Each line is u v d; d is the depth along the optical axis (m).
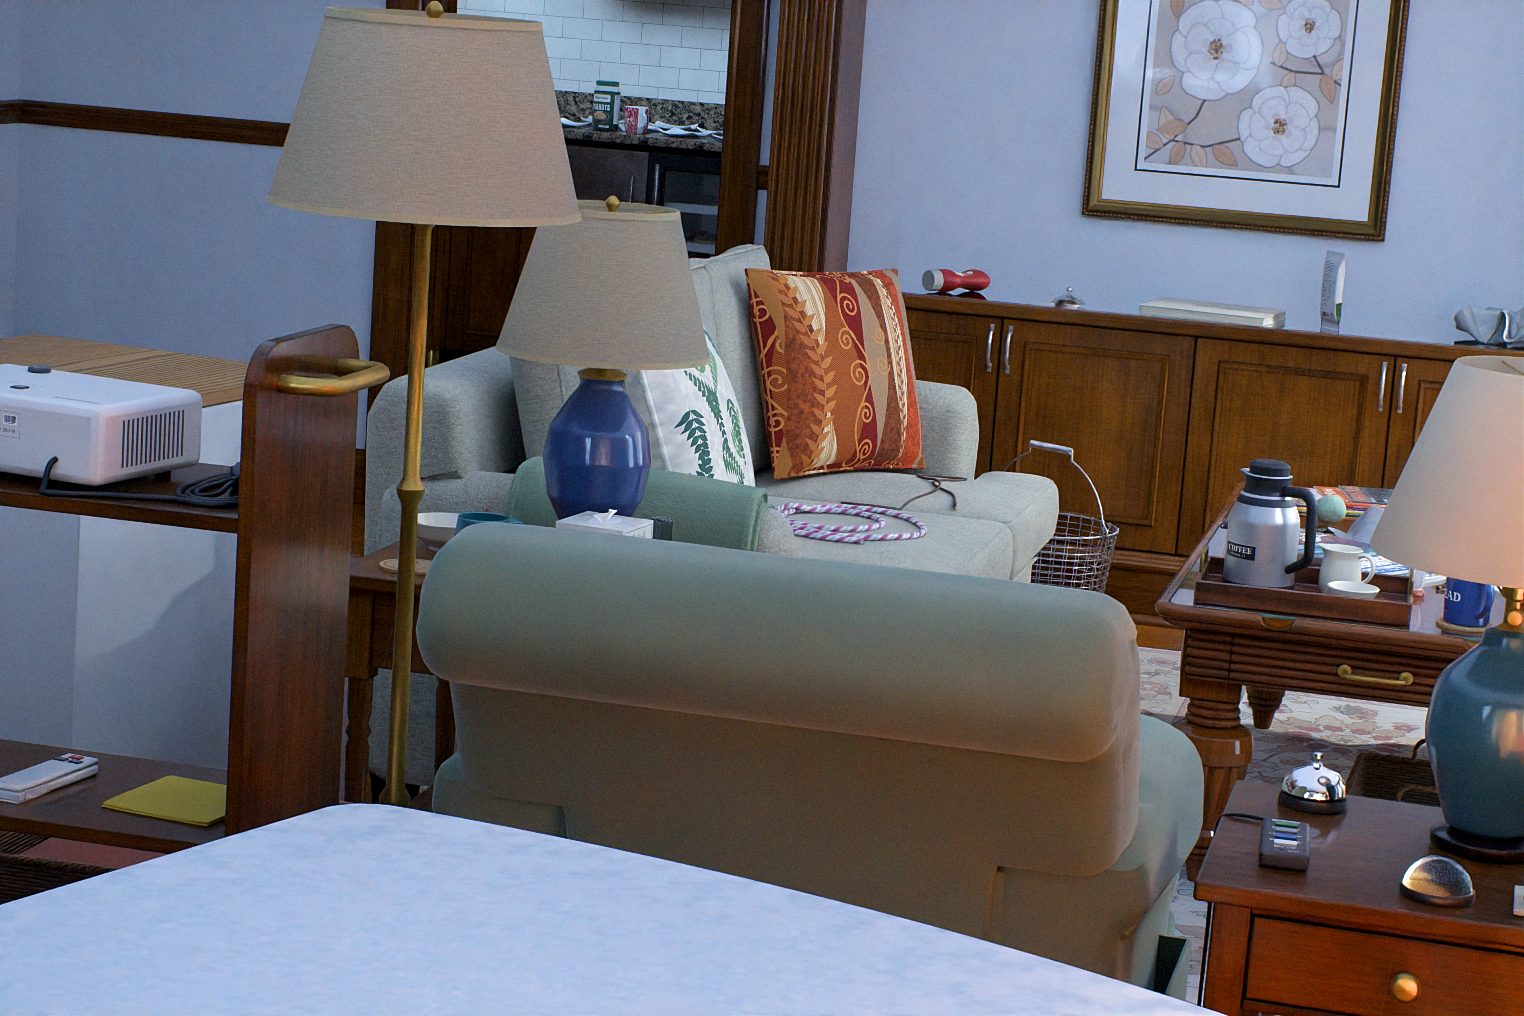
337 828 2.187
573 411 5.003
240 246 8.706
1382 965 3.509
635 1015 1.851
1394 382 7.652
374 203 3.879
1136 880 3.632
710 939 2.002
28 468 3.745
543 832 3.802
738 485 5.394
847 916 2.069
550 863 2.140
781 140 7.914
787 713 3.507
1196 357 7.758
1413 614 5.583
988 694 3.423
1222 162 8.004
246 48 8.612
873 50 8.197
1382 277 7.974
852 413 6.732
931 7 8.144
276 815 3.815
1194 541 7.829
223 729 5.479
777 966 1.958
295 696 3.832
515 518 5.366
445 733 5.332
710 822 3.721
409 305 8.612
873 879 3.694
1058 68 8.089
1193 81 7.990
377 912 2.009
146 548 5.177
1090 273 8.151
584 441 4.978
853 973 1.955
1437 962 3.494
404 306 8.603
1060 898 3.657
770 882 3.730
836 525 6.206
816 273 6.812
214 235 8.719
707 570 3.543
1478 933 3.452
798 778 3.648
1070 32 8.068
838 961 1.976
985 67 8.134
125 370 5.514
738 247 6.969
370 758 5.575
